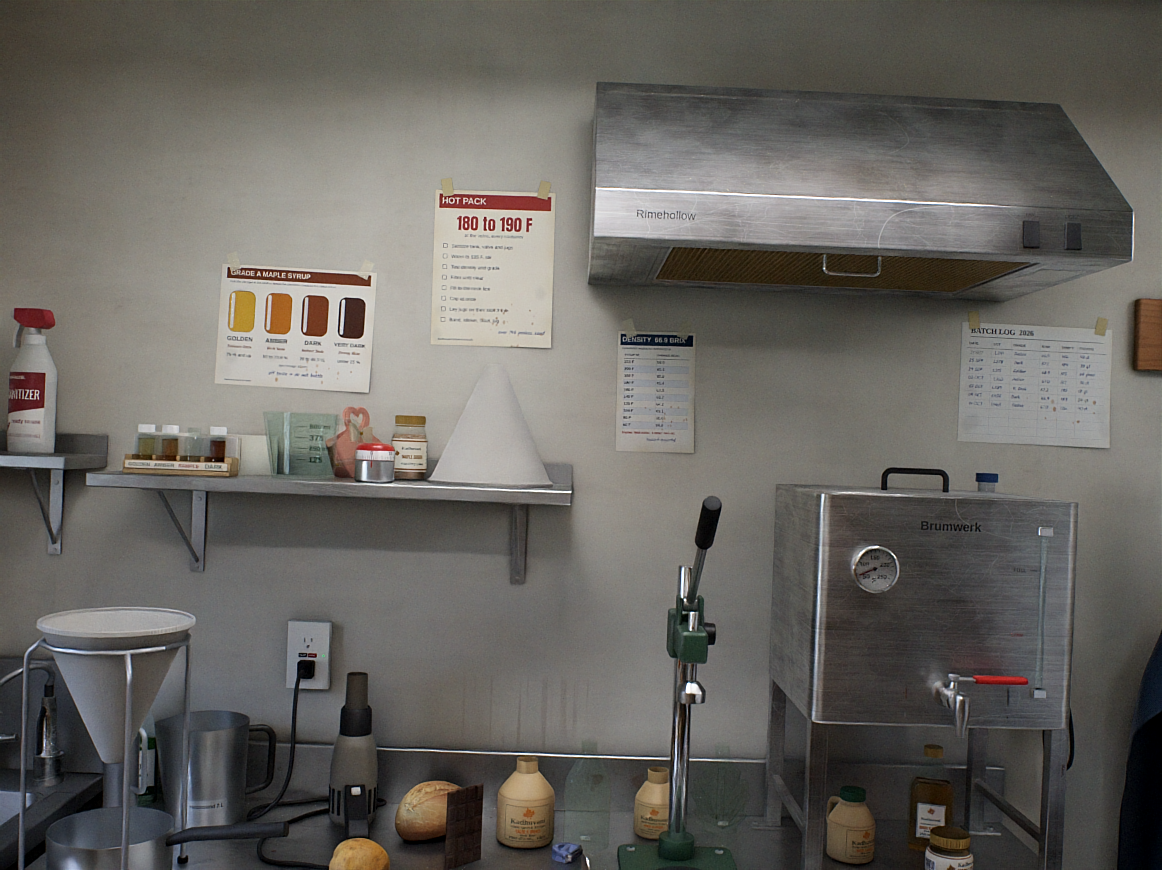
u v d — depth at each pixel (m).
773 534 1.948
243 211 1.940
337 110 1.943
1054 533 1.564
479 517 1.942
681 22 1.950
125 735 1.393
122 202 1.938
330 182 1.942
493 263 1.943
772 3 1.952
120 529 1.935
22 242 1.935
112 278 1.937
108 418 1.936
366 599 1.939
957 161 1.591
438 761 1.918
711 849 1.715
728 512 1.947
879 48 1.954
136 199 1.938
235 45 1.941
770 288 1.913
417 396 1.942
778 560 1.833
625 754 1.943
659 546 1.946
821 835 1.565
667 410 1.945
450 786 1.793
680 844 1.661
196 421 1.937
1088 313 1.956
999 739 1.951
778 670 1.795
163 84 1.939
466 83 1.945
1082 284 1.956
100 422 1.936
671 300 1.948
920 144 1.627
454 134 1.945
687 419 1.945
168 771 1.758
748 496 1.948
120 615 1.594
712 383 1.948
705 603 1.946
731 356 1.948
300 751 1.915
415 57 1.945
